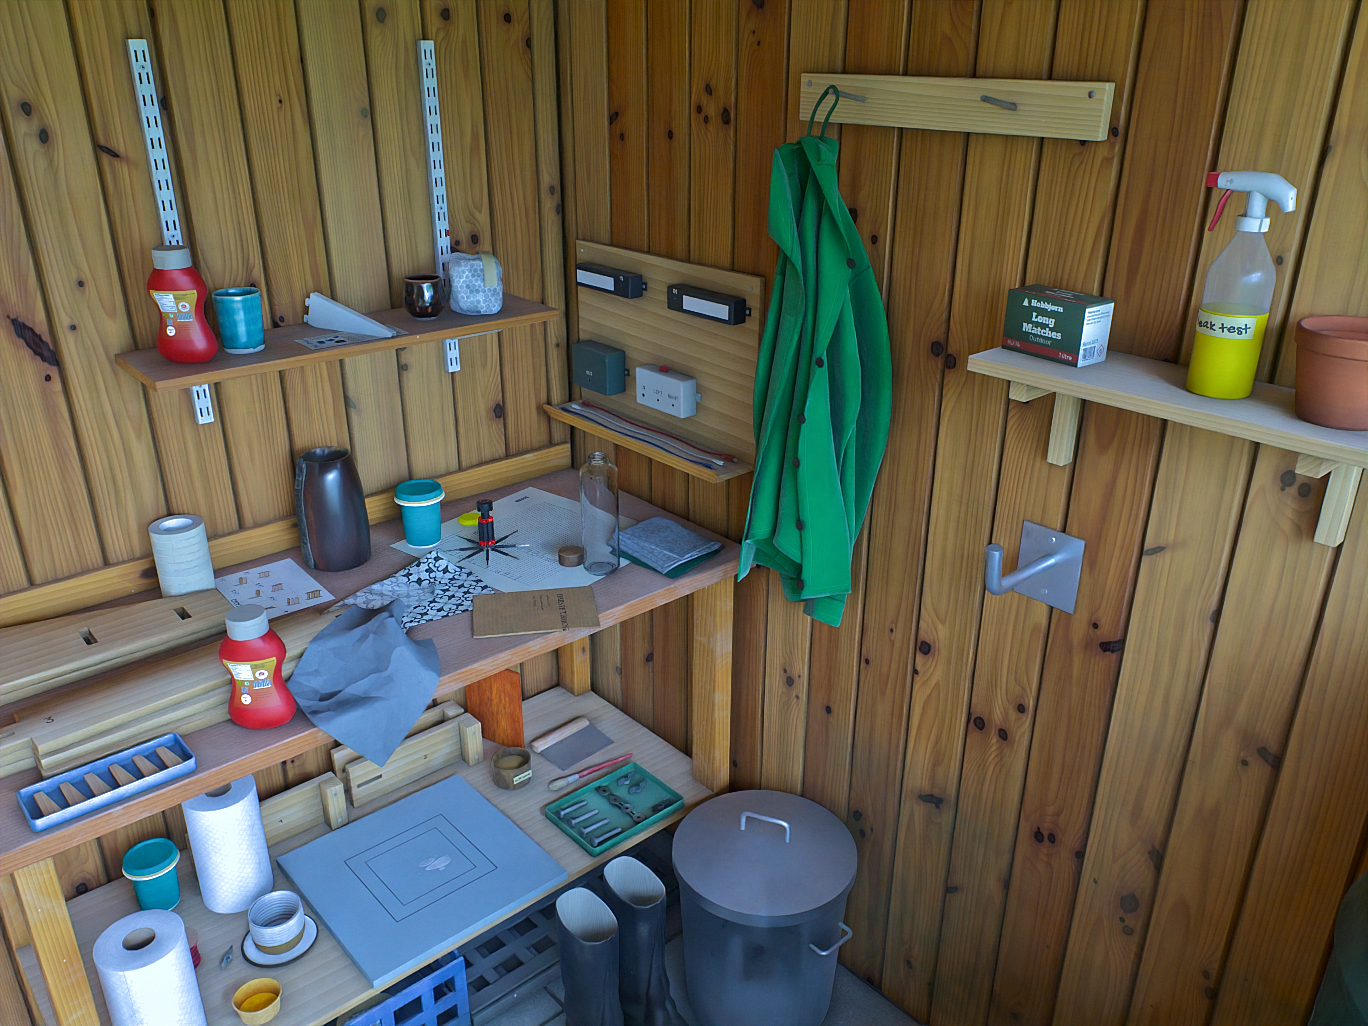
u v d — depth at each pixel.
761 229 1.891
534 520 2.225
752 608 2.183
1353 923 1.055
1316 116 1.214
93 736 1.481
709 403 2.092
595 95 2.128
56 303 1.722
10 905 1.872
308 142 1.907
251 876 1.978
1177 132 1.330
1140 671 1.564
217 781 1.473
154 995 1.598
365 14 1.908
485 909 1.970
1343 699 1.360
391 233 2.061
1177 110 1.323
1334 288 1.246
